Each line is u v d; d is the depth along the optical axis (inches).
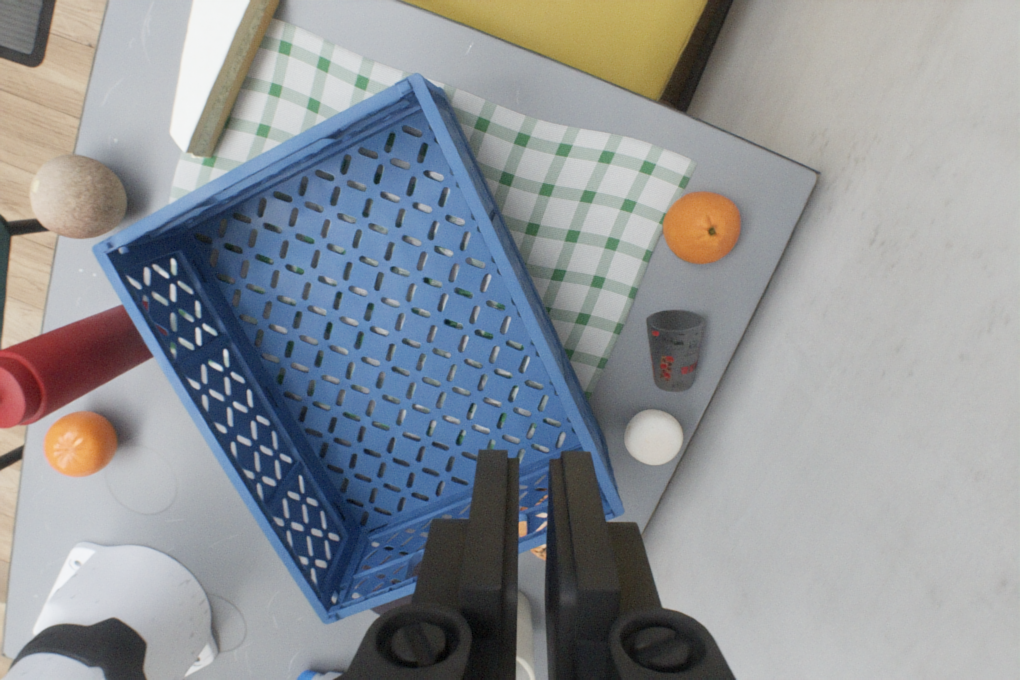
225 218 21.19
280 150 15.98
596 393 22.86
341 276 21.60
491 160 20.79
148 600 23.50
